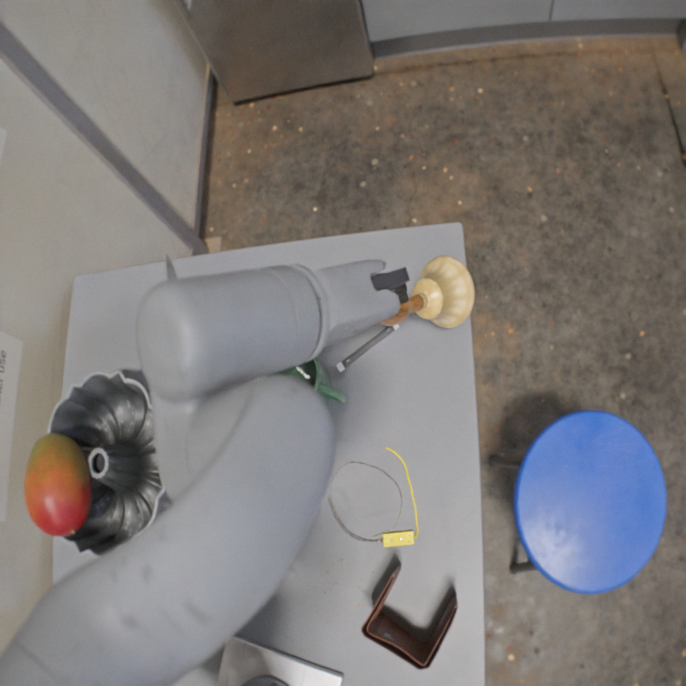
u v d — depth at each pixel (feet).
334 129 5.794
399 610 2.314
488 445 4.662
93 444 2.842
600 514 2.965
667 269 4.597
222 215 5.873
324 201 5.607
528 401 4.663
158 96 4.803
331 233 5.500
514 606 4.286
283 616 2.426
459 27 5.136
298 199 5.688
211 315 1.084
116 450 2.574
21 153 2.992
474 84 5.527
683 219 4.656
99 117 3.849
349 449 2.540
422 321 2.599
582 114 5.155
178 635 0.791
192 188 5.519
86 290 3.138
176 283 1.095
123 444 2.693
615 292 4.680
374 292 1.499
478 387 4.800
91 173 3.753
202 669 2.449
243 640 2.399
